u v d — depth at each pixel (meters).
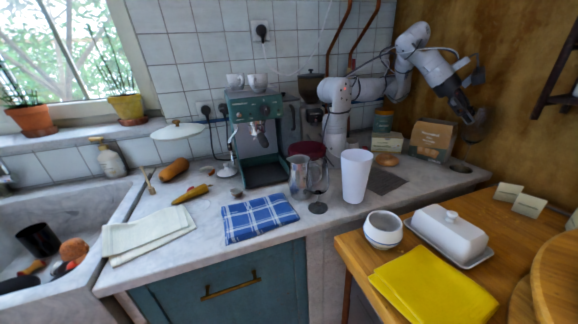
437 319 0.359
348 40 0.992
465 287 0.398
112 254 0.501
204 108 0.876
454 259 0.472
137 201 0.716
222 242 0.532
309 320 0.846
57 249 0.745
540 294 0.296
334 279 0.773
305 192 0.652
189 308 0.605
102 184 0.804
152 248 0.521
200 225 0.592
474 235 0.460
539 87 0.607
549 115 0.599
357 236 0.559
